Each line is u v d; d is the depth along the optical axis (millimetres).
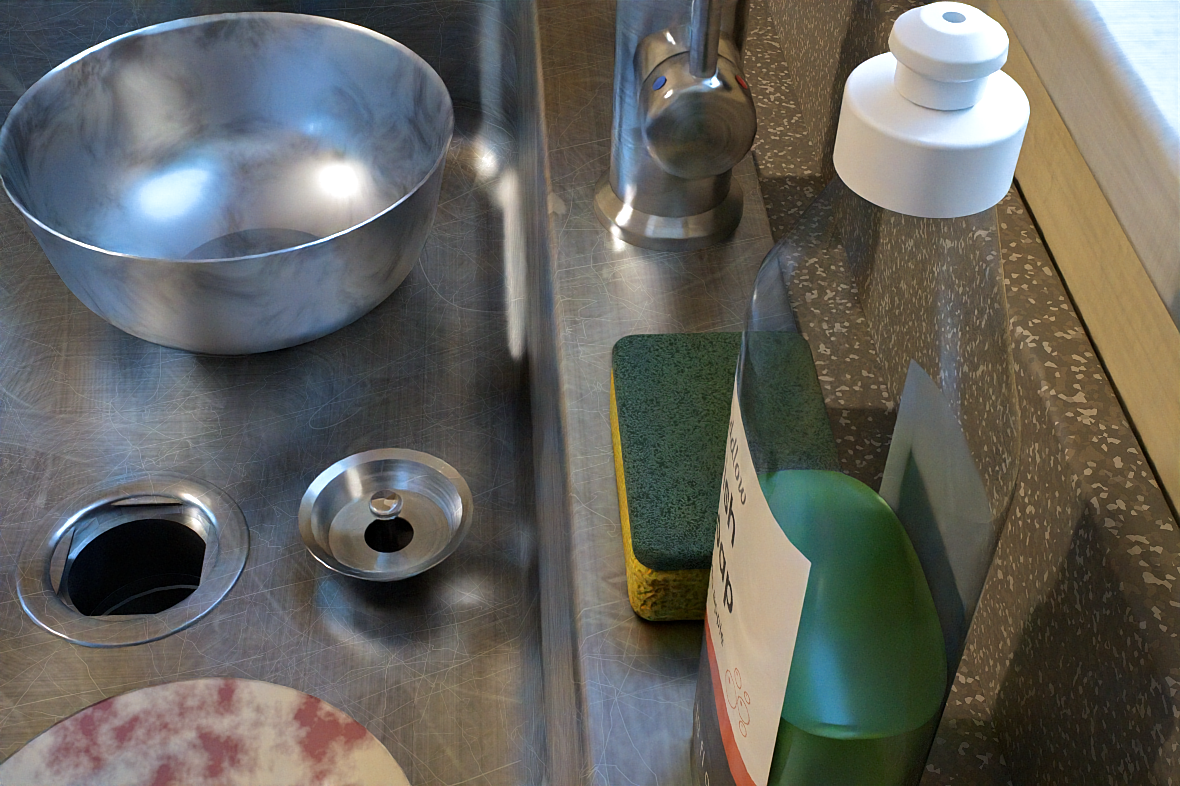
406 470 708
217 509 718
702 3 447
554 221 564
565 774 460
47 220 785
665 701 402
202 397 778
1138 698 306
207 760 604
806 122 617
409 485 710
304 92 873
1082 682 336
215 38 852
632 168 539
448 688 642
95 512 721
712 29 453
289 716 610
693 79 464
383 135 862
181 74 856
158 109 858
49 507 719
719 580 317
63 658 653
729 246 554
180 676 647
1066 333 372
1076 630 339
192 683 619
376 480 709
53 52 892
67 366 794
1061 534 346
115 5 873
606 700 402
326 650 657
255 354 804
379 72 844
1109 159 292
